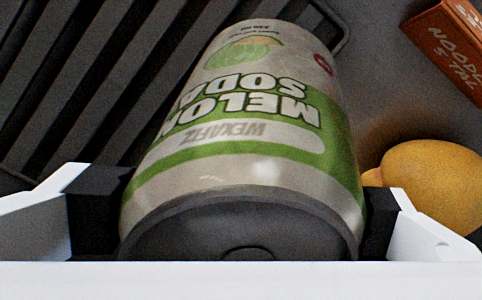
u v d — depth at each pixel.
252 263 0.060
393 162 0.223
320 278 0.059
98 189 0.081
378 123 0.259
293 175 0.079
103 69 0.221
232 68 0.108
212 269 0.056
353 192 0.092
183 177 0.073
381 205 0.105
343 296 0.057
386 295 0.059
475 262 0.076
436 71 0.247
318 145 0.088
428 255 0.098
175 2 0.195
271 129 0.083
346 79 0.243
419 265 0.070
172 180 0.074
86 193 0.078
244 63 0.110
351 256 0.090
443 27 0.194
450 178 0.212
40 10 0.205
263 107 0.090
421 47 0.234
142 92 0.229
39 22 0.192
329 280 0.059
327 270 0.062
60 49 0.214
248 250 0.084
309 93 0.107
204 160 0.075
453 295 0.063
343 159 0.095
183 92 0.109
